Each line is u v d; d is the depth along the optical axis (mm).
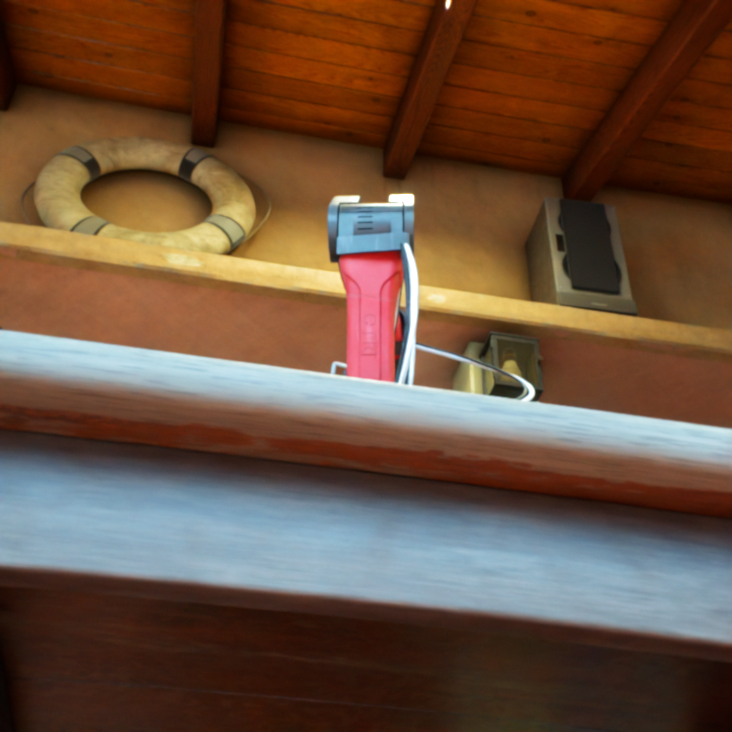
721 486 673
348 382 636
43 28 3098
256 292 2732
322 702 1008
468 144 3465
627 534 677
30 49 3199
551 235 3080
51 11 3027
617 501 692
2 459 623
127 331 2877
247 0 2911
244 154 3367
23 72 3302
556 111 3268
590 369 2967
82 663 936
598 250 3053
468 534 653
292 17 2959
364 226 1042
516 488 683
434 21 2828
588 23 2897
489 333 2757
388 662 924
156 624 868
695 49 2766
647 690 955
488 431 639
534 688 962
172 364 618
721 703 973
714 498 685
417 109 3081
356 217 1045
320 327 2843
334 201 1092
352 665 931
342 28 2985
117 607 842
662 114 3250
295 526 632
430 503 662
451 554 641
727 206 3693
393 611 620
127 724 1064
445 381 3029
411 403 635
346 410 626
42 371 601
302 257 3125
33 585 599
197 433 639
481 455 652
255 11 2949
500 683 955
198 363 623
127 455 640
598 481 673
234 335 2880
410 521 650
